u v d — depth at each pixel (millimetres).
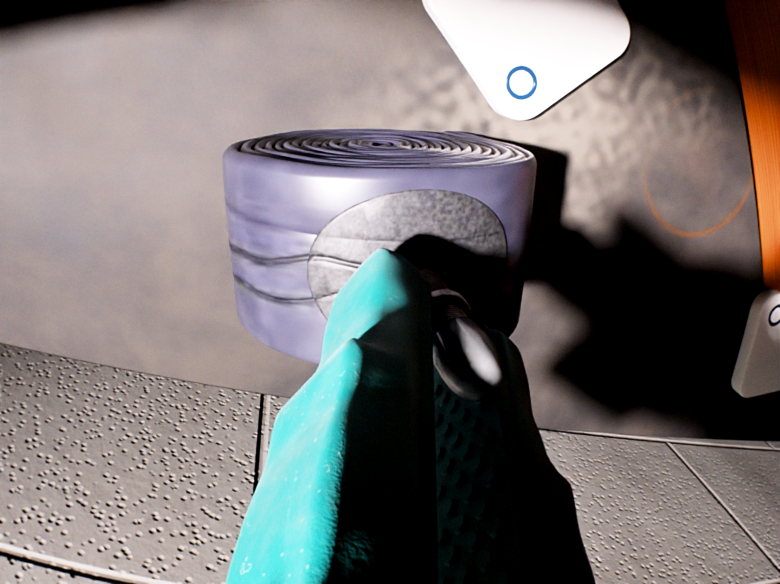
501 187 123
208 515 277
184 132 180
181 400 367
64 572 208
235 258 139
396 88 186
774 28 167
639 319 239
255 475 321
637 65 196
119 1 159
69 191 179
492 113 195
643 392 256
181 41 168
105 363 205
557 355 238
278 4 169
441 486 80
